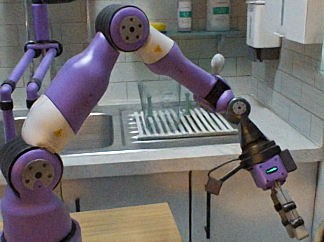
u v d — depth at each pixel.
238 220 1.236
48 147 0.588
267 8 1.242
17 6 1.535
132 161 1.121
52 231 0.603
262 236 1.261
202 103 0.720
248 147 0.703
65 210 0.621
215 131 1.293
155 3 1.590
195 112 1.488
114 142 1.247
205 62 1.677
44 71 0.821
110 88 1.662
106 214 0.890
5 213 0.594
